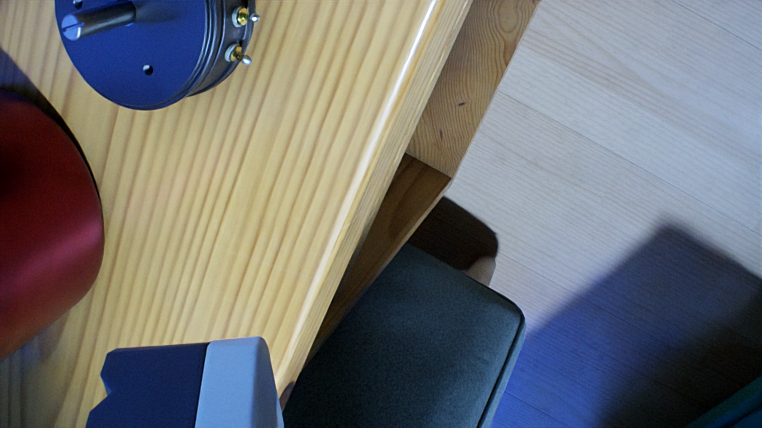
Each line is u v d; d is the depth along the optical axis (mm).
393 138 204
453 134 897
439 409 674
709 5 835
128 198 228
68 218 214
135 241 233
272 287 221
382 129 193
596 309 1011
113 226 234
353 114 193
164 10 179
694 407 1013
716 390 994
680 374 1003
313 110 197
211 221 220
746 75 847
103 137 223
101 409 62
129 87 190
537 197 985
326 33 188
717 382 989
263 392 67
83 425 277
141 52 185
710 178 902
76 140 227
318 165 202
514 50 840
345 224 207
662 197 931
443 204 1032
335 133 197
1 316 191
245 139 206
